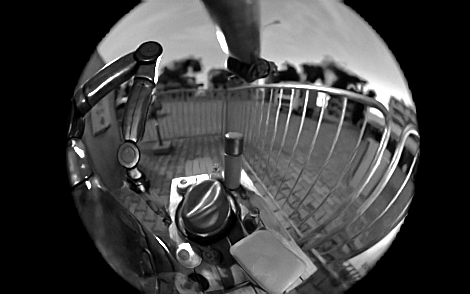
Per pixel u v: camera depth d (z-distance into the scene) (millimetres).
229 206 366
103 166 586
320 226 410
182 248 183
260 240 219
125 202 608
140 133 187
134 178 164
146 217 602
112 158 840
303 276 118
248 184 517
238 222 332
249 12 55
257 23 78
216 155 1761
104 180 551
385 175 130
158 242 187
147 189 194
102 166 562
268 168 1560
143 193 183
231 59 175
